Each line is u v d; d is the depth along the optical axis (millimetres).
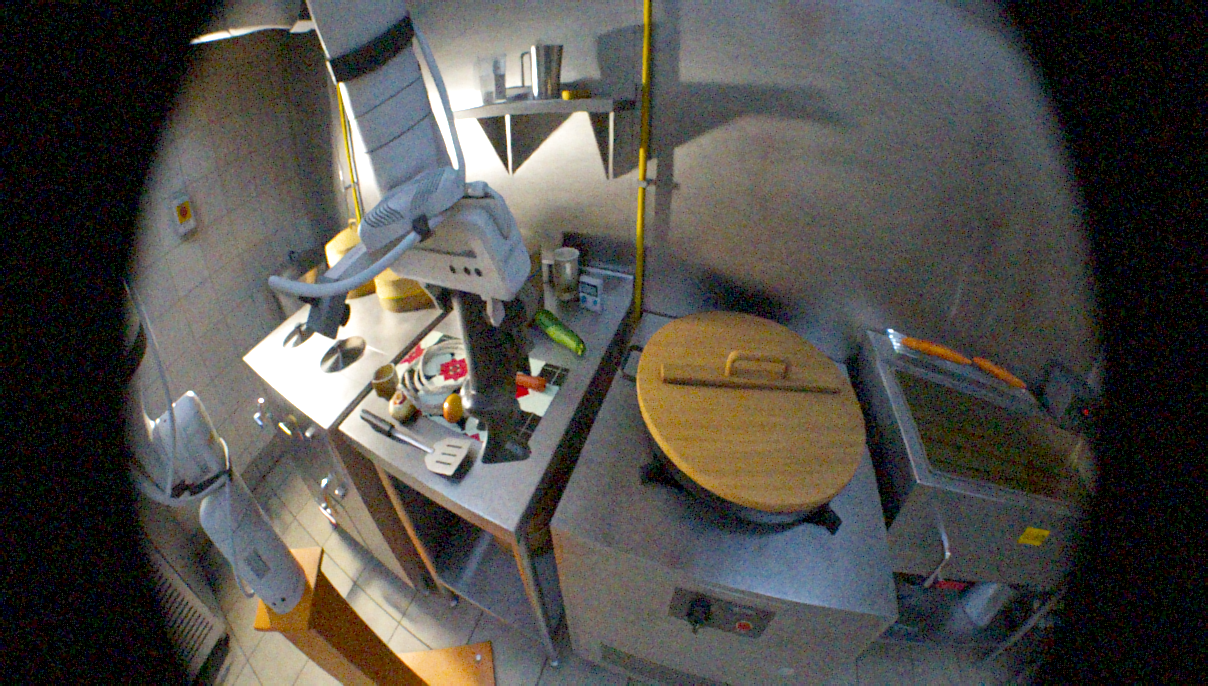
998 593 713
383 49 178
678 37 761
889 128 664
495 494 623
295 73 1135
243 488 328
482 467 665
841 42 620
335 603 500
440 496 621
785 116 765
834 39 623
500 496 621
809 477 570
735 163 870
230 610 900
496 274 292
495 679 1024
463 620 1161
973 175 597
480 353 394
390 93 202
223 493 282
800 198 847
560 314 1070
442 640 1094
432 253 310
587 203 1068
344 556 1256
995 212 600
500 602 1044
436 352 907
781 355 712
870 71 621
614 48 823
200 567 878
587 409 1477
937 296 787
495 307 354
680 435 646
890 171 711
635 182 990
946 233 702
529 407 784
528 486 640
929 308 813
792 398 717
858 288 888
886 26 549
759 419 673
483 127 911
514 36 873
